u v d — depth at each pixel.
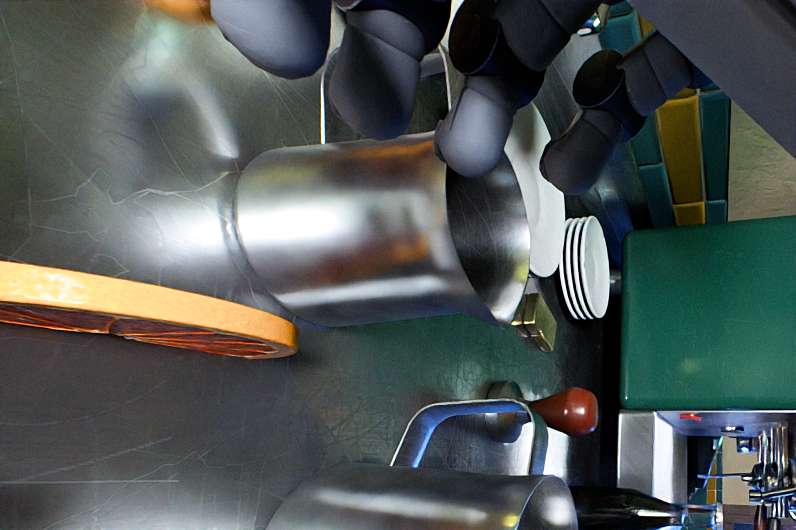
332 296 0.190
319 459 0.222
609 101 0.093
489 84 0.090
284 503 0.198
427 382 0.304
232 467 0.182
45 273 0.104
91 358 0.143
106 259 0.147
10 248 0.128
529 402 0.393
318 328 0.221
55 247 0.137
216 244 0.177
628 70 0.091
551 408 0.376
